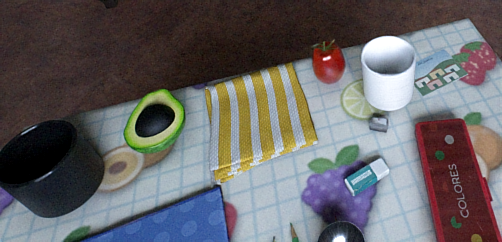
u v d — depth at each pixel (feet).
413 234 1.641
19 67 5.788
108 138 2.020
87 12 6.653
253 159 1.889
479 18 6.223
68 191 1.679
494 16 6.244
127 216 1.733
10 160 1.695
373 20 6.272
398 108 2.045
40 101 5.325
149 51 5.936
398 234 1.643
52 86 5.507
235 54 5.836
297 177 1.836
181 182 1.837
